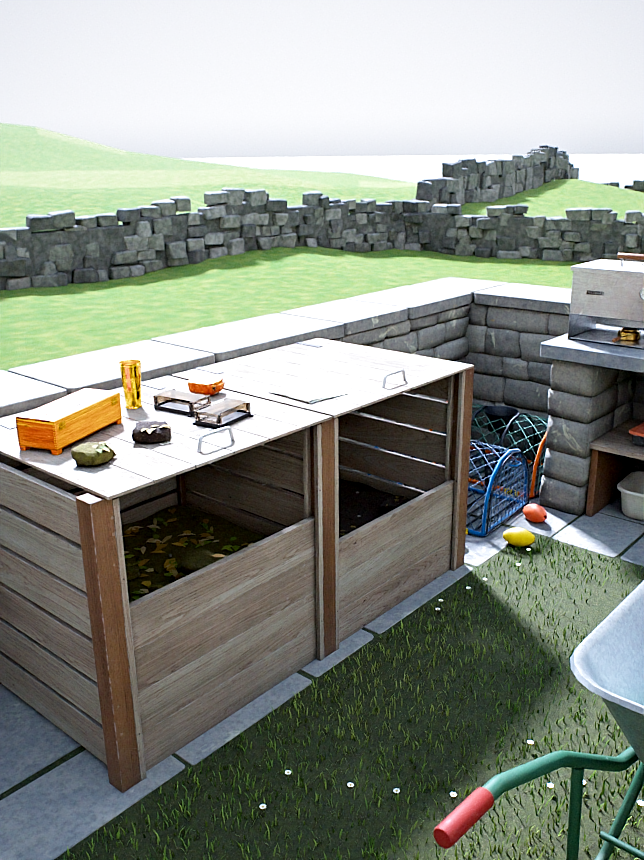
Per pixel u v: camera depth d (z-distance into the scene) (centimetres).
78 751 228.2
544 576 319.4
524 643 276.0
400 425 328.4
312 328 350.6
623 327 384.6
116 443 221.9
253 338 333.0
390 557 290.2
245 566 233.3
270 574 242.4
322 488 249.7
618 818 187.5
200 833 199.9
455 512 316.0
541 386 425.6
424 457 324.2
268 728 235.8
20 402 251.2
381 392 266.1
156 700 217.5
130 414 246.8
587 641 172.8
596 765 164.9
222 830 200.8
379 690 252.8
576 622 287.8
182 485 298.4
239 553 231.3
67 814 205.9
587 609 295.9
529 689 252.2
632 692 179.4
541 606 298.3
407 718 240.0
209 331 347.4
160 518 288.0
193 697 228.1
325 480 249.9
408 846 195.4
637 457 346.7
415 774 216.3
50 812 206.5
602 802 207.7
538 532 355.9
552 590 308.3
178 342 327.6
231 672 238.1
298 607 255.9
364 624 286.3
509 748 227.3
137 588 242.4
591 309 350.2
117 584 197.1
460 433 305.7
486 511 348.1
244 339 331.4
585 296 350.5
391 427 331.5
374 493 339.9
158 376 289.4
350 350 323.4
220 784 215.6
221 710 238.2
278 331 345.5
